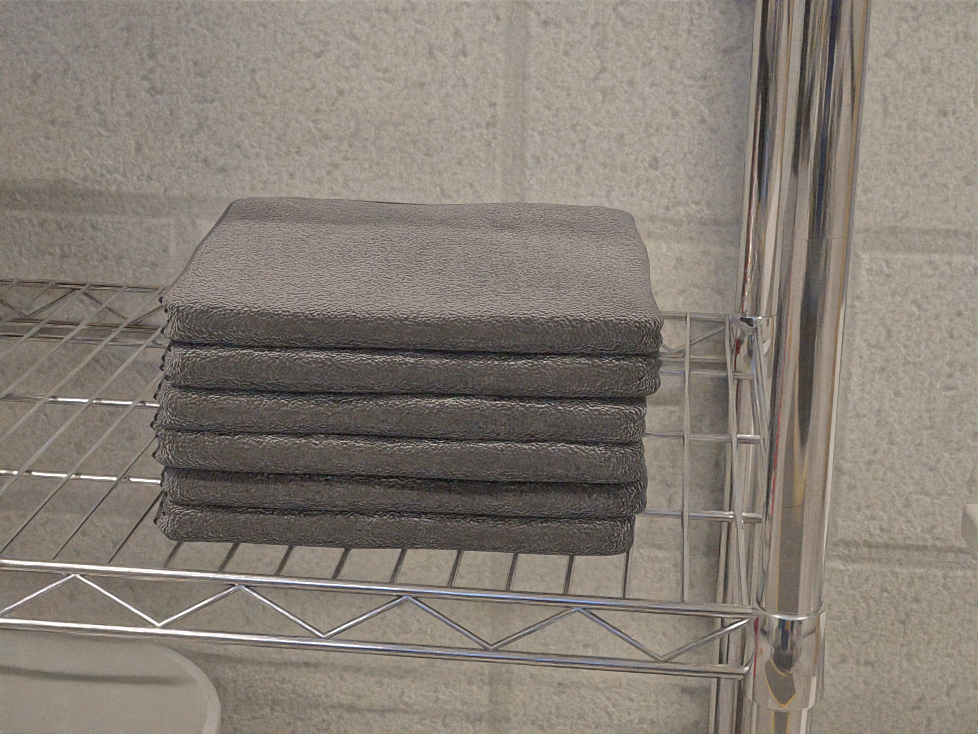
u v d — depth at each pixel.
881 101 1.080
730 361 1.015
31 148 1.144
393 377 0.724
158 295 1.164
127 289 1.139
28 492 1.215
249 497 0.744
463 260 0.795
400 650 0.732
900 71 1.074
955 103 1.076
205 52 1.114
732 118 1.093
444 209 0.890
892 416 1.137
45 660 1.117
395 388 0.726
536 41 1.091
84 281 1.142
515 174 1.116
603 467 0.731
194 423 0.732
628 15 1.081
